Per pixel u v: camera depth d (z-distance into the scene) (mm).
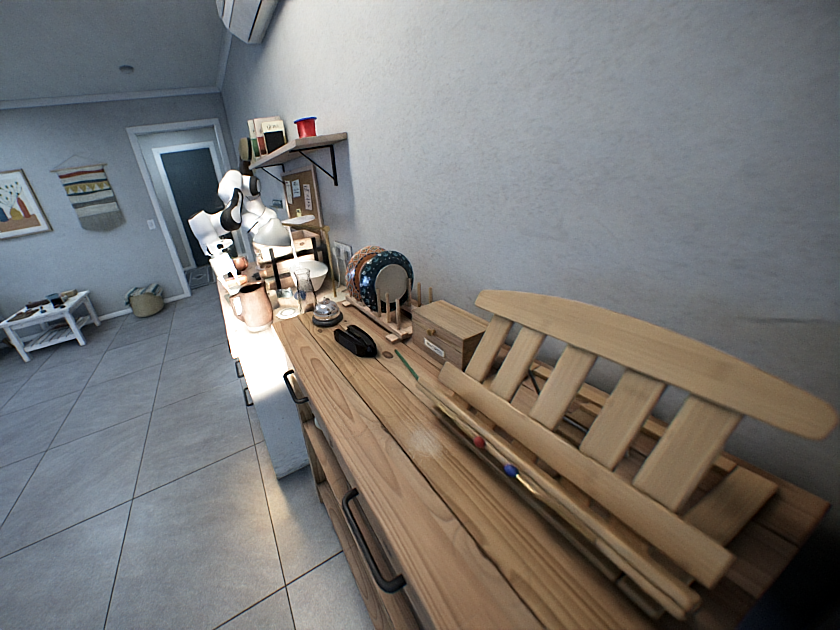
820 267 285
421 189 765
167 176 4721
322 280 1374
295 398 680
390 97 779
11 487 1485
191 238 5132
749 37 287
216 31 2150
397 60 720
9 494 1448
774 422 227
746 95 297
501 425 392
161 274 3654
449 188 679
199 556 1065
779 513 305
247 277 1806
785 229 297
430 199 745
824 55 257
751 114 297
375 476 411
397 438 461
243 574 994
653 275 397
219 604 932
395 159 829
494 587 289
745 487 321
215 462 1425
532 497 346
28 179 2931
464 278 712
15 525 1292
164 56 2384
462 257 700
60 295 3324
